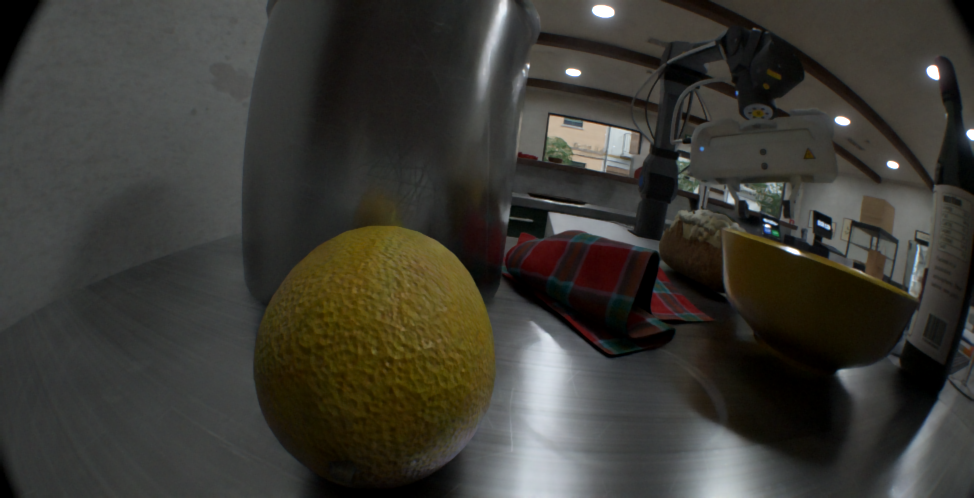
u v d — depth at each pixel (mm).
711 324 203
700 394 119
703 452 85
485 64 131
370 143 118
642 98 5209
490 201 162
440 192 137
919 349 103
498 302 198
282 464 64
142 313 102
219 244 232
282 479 60
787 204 271
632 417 104
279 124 113
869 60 1070
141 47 100
